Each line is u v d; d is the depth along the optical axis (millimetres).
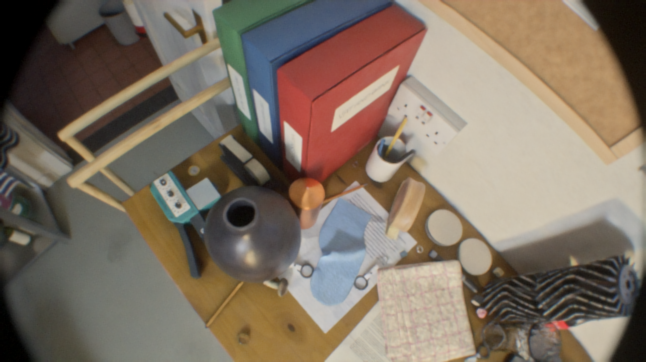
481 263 662
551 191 476
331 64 398
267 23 417
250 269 452
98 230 1471
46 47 1891
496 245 685
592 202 422
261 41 402
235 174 684
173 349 1316
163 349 1310
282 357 565
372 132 696
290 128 483
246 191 465
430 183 739
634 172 334
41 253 1309
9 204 1204
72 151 1613
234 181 686
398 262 656
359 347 585
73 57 1866
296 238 495
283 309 598
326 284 620
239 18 416
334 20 432
